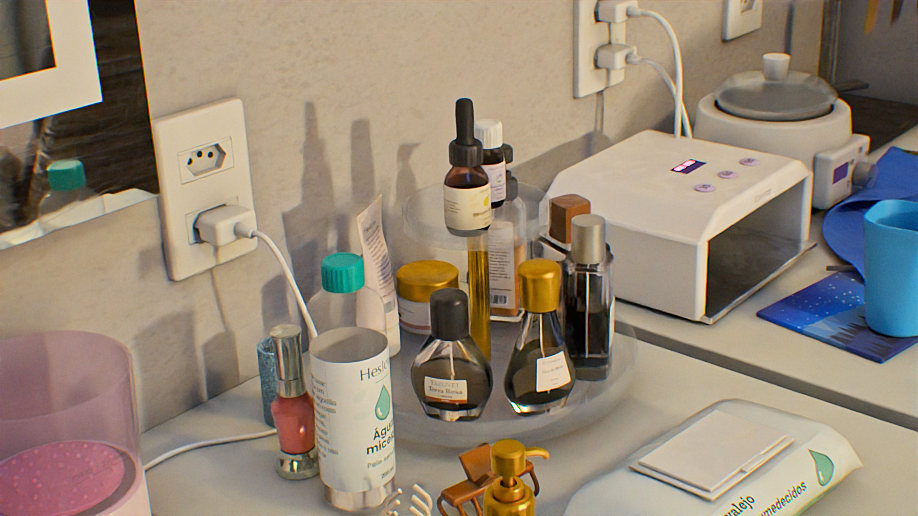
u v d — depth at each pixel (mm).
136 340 903
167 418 943
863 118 1538
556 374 881
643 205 1074
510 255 1007
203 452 898
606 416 926
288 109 961
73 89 773
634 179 1110
